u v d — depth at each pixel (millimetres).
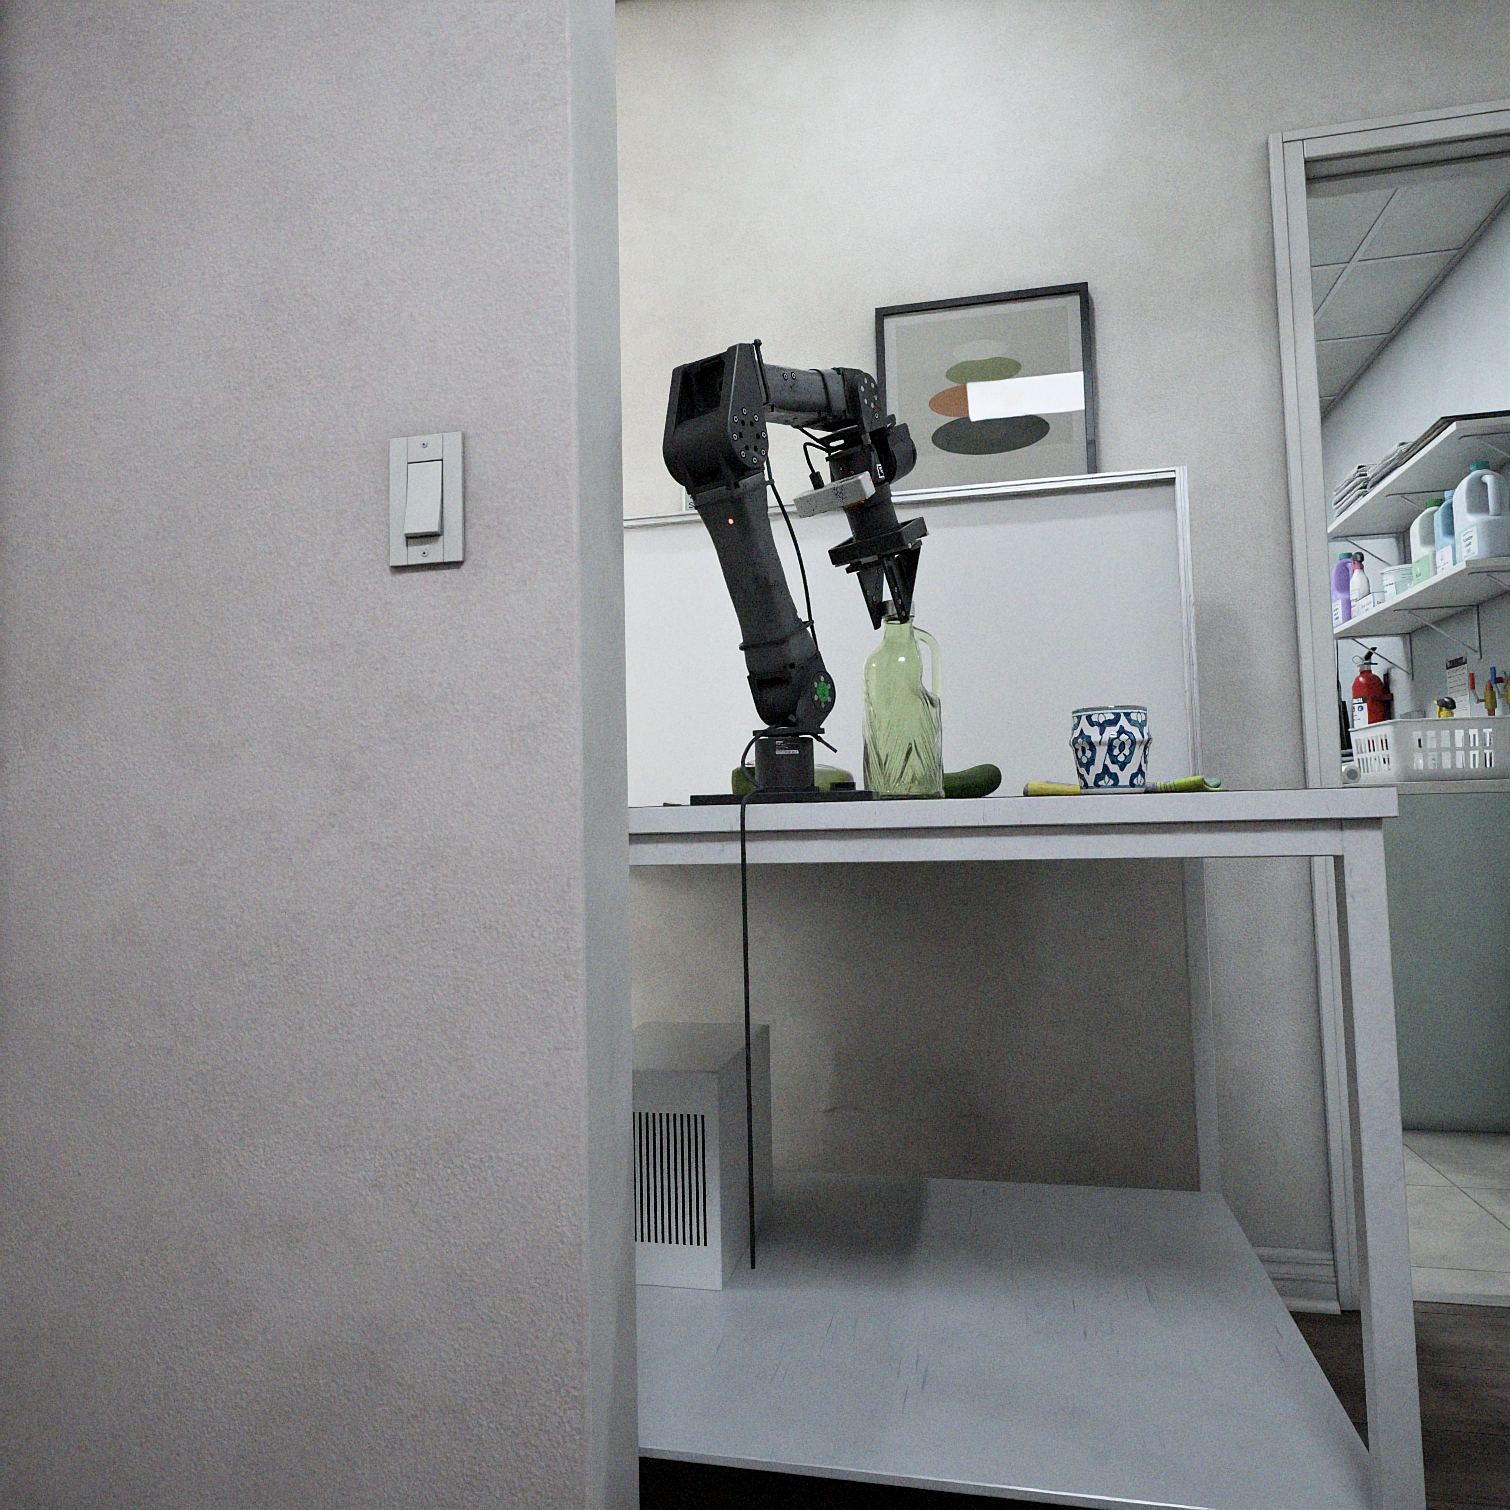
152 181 1013
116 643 990
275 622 955
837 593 1978
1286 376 1902
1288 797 938
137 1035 960
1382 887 926
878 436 1228
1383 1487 899
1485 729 2950
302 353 966
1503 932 2749
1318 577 1874
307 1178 916
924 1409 1127
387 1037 908
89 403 1013
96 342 1015
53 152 1040
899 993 1998
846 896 2031
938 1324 1313
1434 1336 1702
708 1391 1173
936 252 2069
